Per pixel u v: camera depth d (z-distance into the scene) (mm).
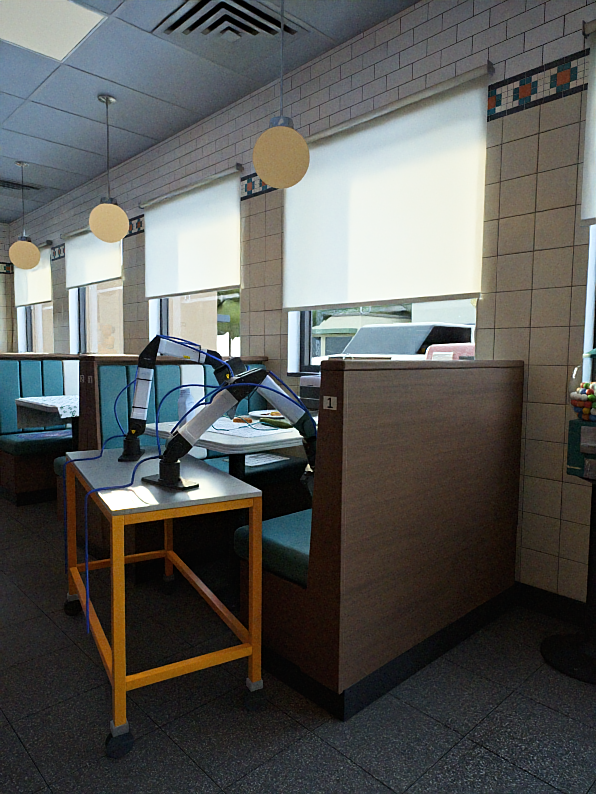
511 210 2294
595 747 1500
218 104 3653
